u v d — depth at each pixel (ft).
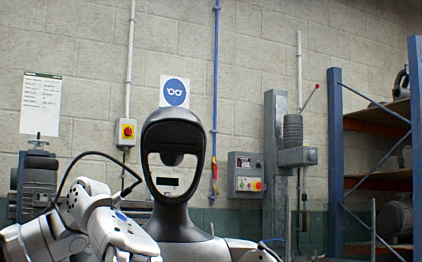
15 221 6.845
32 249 1.911
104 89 8.349
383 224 9.210
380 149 11.405
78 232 1.977
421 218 7.953
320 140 10.518
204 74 9.326
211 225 2.566
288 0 10.544
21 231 1.936
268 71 10.057
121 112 8.454
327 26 11.027
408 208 9.072
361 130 10.917
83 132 8.091
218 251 2.428
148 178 2.410
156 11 8.988
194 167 9.009
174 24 9.139
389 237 9.228
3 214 7.298
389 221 9.064
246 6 9.981
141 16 8.831
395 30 12.214
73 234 1.974
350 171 10.850
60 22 8.085
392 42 12.089
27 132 7.622
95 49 8.345
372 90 11.495
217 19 9.429
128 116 8.369
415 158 8.204
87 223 1.873
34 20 7.866
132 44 8.689
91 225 1.809
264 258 2.483
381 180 11.068
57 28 8.049
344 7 11.372
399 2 12.471
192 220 8.870
